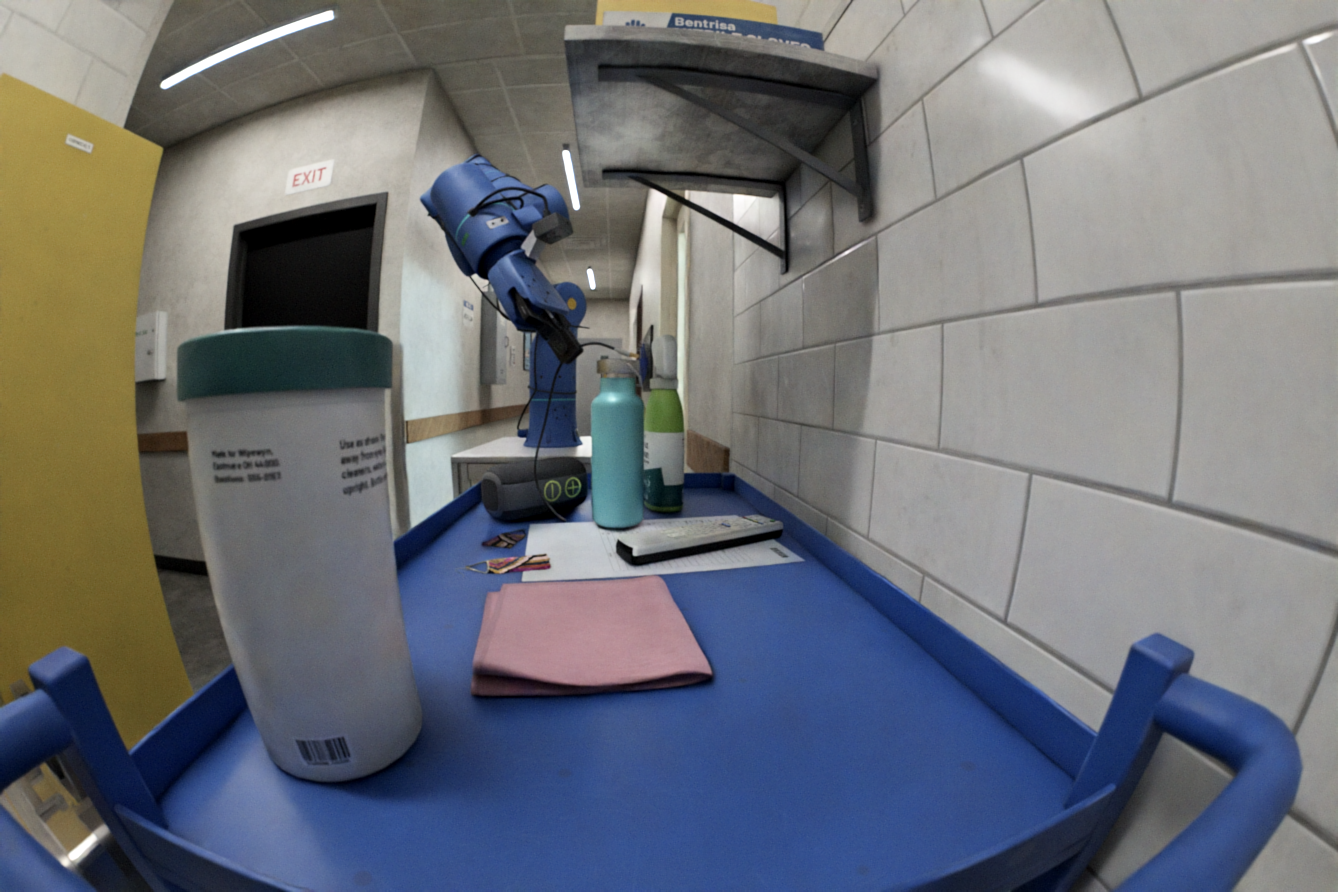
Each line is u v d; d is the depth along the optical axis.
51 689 0.065
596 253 6.011
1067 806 0.140
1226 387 0.112
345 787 0.167
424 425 2.470
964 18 0.217
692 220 1.553
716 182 0.643
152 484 2.021
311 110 1.830
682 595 0.428
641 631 0.335
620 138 0.517
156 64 0.952
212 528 0.141
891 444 0.414
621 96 0.421
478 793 0.183
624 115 0.462
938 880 0.106
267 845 0.118
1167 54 0.089
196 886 0.082
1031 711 0.198
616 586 0.405
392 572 0.206
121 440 0.732
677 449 0.716
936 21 0.247
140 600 0.766
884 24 0.316
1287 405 0.082
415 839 0.148
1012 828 0.141
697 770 0.209
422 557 0.497
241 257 1.952
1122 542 0.174
